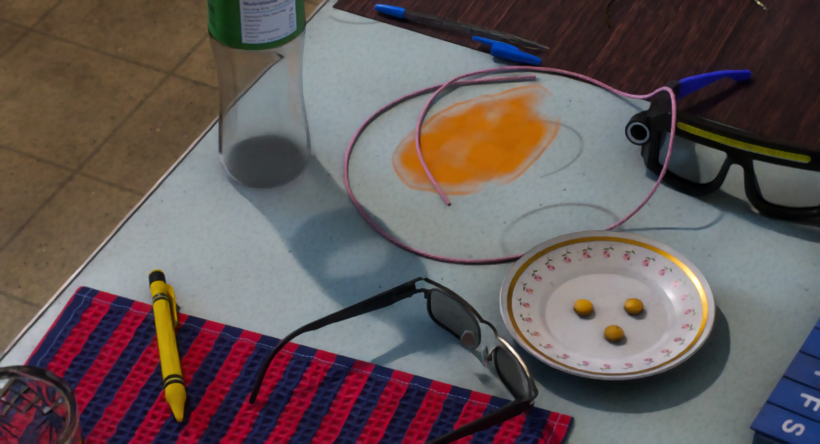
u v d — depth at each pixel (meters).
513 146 1.550
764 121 1.570
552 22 1.665
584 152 1.545
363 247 1.468
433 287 1.437
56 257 2.572
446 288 1.388
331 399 1.354
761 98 1.591
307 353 1.386
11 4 2.973
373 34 1.656
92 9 2.962
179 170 1.532
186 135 2.749
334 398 1.355
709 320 1.388
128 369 1.375
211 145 1.553
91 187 2.672
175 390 1.341
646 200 1.478
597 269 1.440
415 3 1.685
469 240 1.473
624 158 1.540
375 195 1.510
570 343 1.389
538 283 1.425
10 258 2.571
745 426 1.339
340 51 1.639
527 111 1.581
